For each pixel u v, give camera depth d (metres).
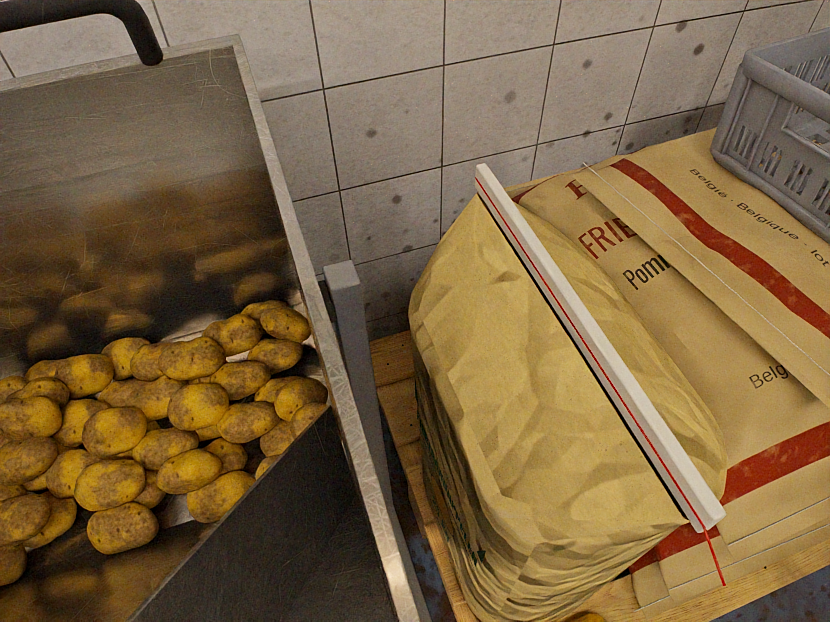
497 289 0.631
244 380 0.787
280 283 0.908
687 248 0.748
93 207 0.698
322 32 0.800
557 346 0.565
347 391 0.342
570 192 0.897
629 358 0.571
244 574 0.461
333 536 0.618
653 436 0.468
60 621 0.574
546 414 0.545
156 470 0.736
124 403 0.796
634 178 0.836
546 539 0.517
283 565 0.518
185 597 0.393
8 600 0.637
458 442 0.609
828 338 0.634
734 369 0.671
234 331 0.830
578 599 0.825
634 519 0.468
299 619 0.498
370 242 1.147
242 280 0.875
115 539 0.671
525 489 0.532
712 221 0.777
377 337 1.399
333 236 1.101
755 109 0.763
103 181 0.677
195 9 0.723
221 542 0.441
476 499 0.609
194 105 0.646
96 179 0.672
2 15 0.493
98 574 0.651
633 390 0.489
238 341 0.832
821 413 0.661
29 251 0.713
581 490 0.500
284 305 0.903
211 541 0.431
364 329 0.694
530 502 0.525
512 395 0.572
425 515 1.106
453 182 1.099
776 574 1.018
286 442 0.751
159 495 0.726
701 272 0.724
